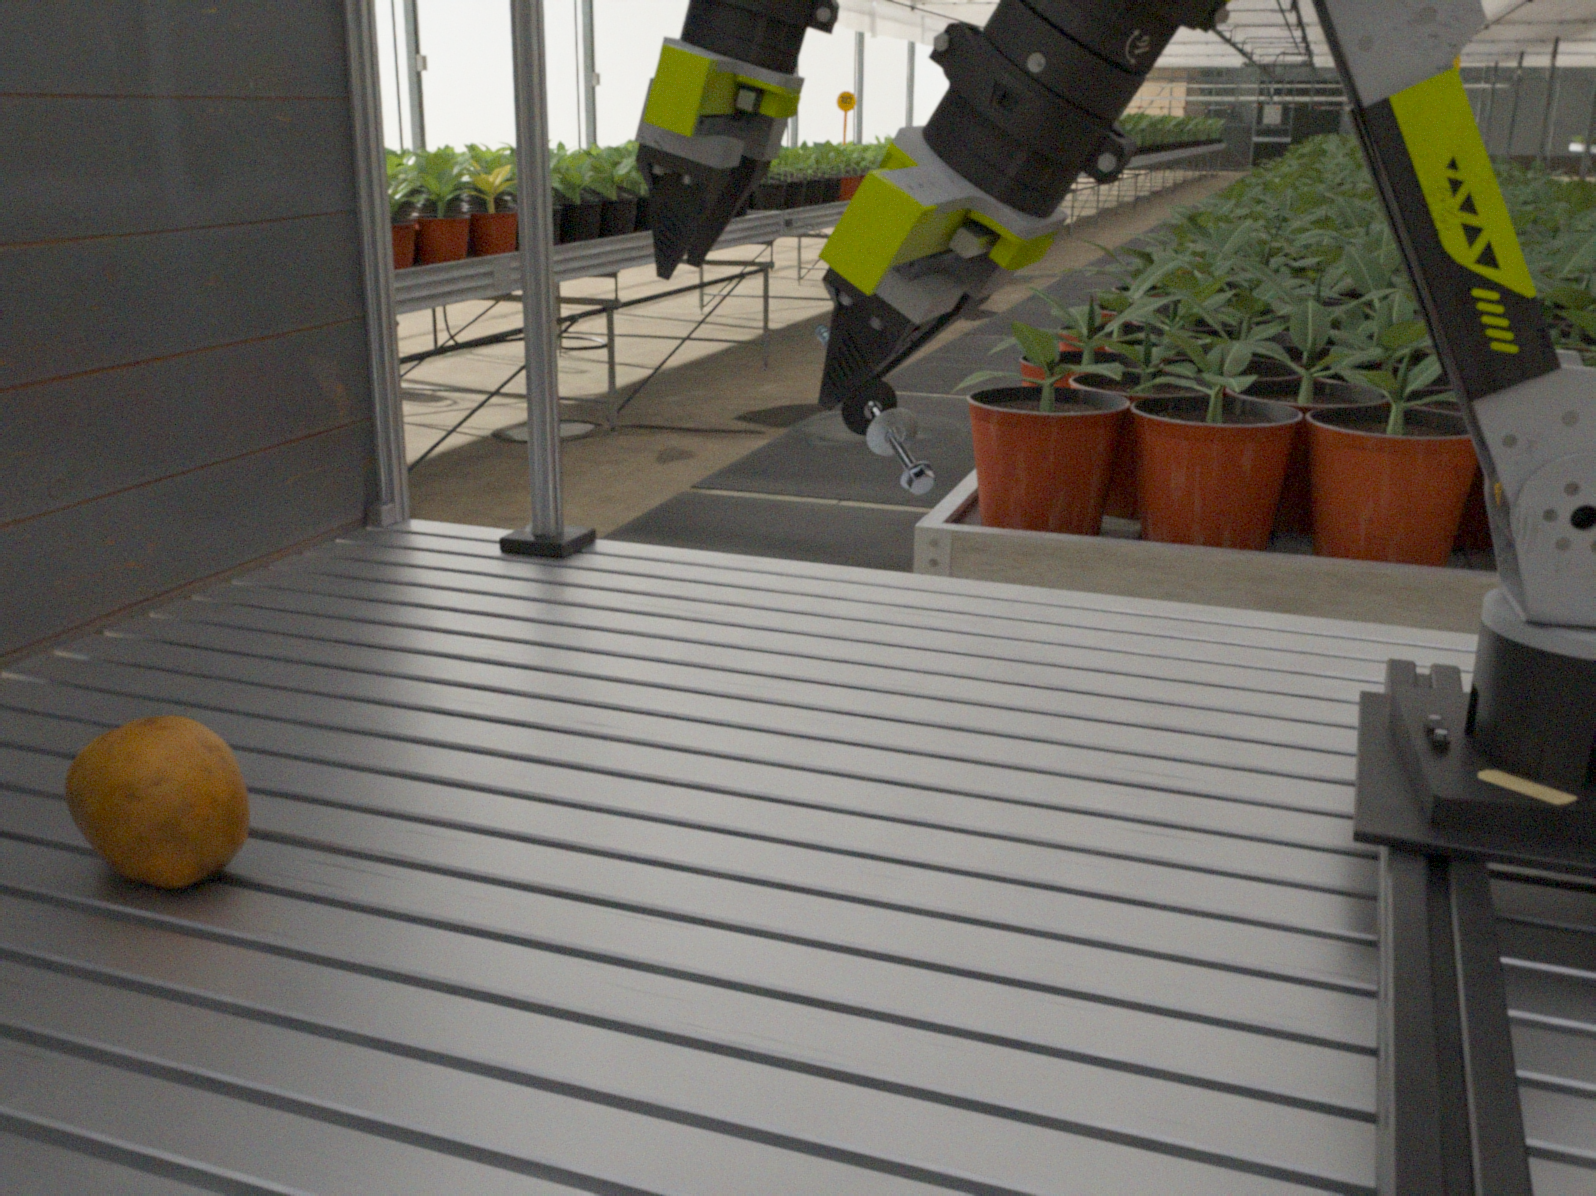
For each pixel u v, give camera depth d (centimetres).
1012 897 70.6
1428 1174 46.0
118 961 64.6
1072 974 64.3
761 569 122.0
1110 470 179.2
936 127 53.5
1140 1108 55.6
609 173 628.3
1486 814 66.6
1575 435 65.3
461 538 130.9
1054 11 50.1
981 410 177.1
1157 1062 58.3
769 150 76.1
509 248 538.9
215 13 110.1
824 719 91.5
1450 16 61.9
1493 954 58.2
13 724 89.6
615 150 754.5
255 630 107.4
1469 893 62.9
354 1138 53.5
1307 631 108.4
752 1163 52.4
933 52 53.8
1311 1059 58.6
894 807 79.8
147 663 100.0
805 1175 51.9
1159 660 102.1
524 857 74.0
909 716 92.0
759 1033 59.9
